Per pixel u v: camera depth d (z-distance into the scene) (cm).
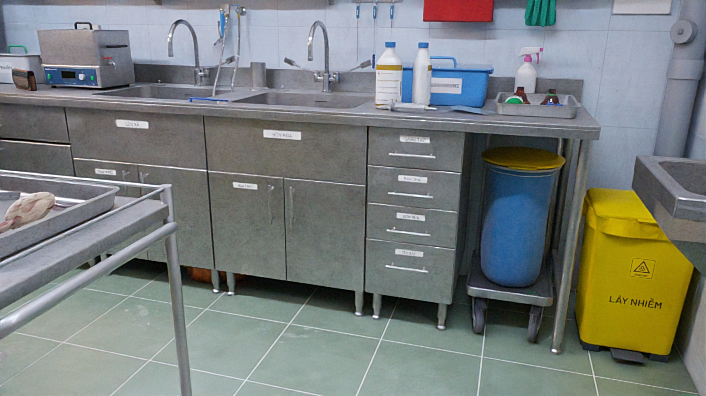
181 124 224.0
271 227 226.3
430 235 207.0
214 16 271.6
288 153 213.9
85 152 242.5
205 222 235.1
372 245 215.3
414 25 245.3
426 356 205.9
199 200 232.6
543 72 235.7
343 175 209.9
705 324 188.0
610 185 241.6
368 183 207.9
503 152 216.6
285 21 262.0
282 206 221.8
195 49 270.6
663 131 219.1
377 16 248.8
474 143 253.3
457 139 193.2
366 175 208.0
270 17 263.5
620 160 237.4
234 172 224.9
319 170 212.2
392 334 220.3
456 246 209.3
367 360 203.0
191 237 239.7
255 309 238.4
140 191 240.7
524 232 213.1
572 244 193.6
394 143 200.3
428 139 196.1
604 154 238.5
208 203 231.8
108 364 198.7
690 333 201.0
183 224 238.8
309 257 225.3
